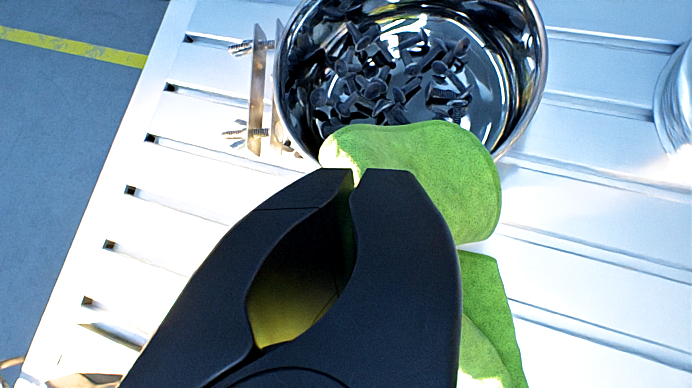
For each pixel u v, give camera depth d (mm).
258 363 79
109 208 343
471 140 214
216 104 338
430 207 114
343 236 138
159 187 333
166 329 88
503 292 249
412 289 87
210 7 362
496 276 252
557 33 290
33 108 1451
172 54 364
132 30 1424
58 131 1400
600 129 265
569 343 242
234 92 336
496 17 265
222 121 333
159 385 78
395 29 312
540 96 212
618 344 247
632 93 265
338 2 279
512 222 265
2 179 1411
